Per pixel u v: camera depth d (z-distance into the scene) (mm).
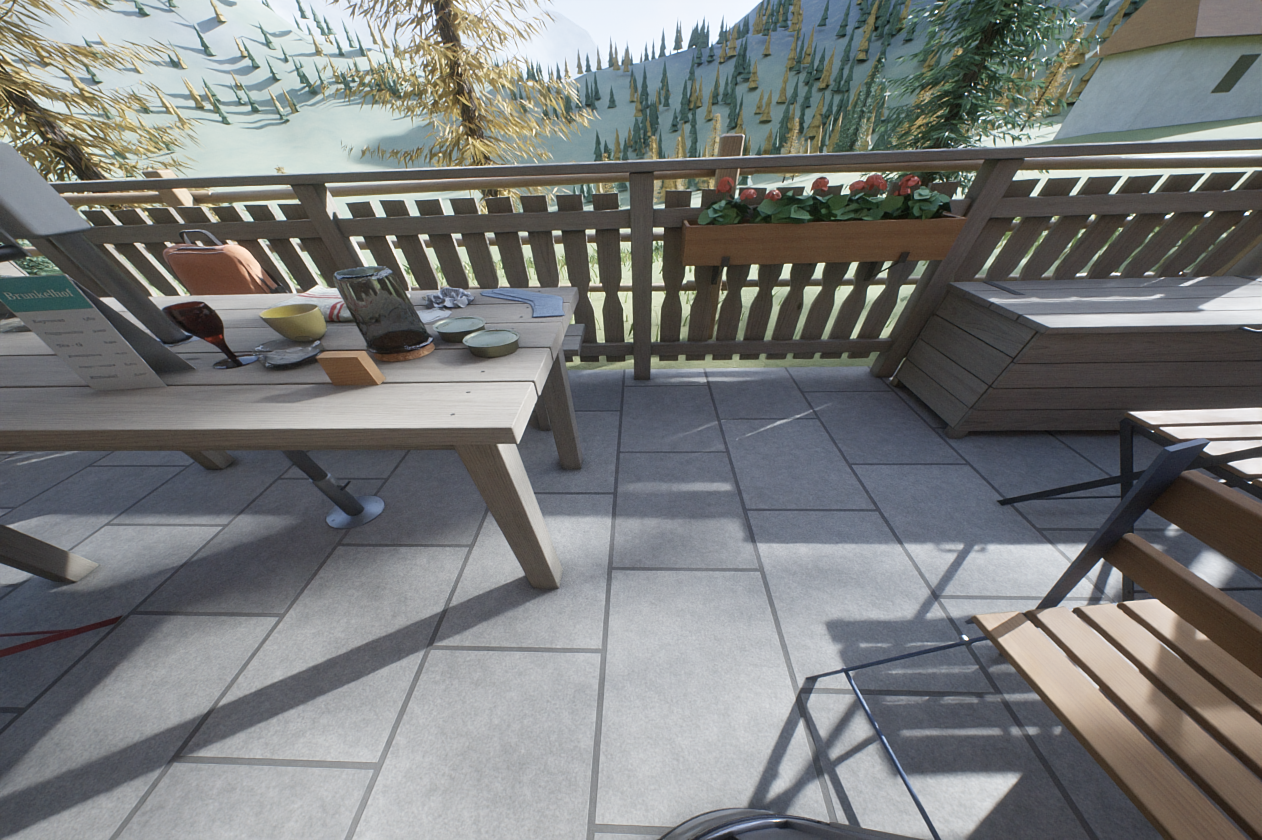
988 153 1268
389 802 737
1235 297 1323
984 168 1349
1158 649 522
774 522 1250
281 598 1088
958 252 1518
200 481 1500
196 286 1331
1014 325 1288
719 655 930
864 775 747
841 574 1093
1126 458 959
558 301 945
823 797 724
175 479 1514
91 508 1399
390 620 1026
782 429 1652
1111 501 1276
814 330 1852
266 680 917
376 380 629
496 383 626
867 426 1650
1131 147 1246
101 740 831
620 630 986
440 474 1489
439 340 778
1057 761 755
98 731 845
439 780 761
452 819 716
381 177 1367
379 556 1192
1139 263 1581
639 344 1876
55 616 1066
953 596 1031
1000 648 534
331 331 838
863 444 1554
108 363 621
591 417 1772
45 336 589
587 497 1366
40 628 1039
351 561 1180
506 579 1114
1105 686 492
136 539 1277
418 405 578
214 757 801
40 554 1080
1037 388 1365
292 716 856
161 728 846
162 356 675
